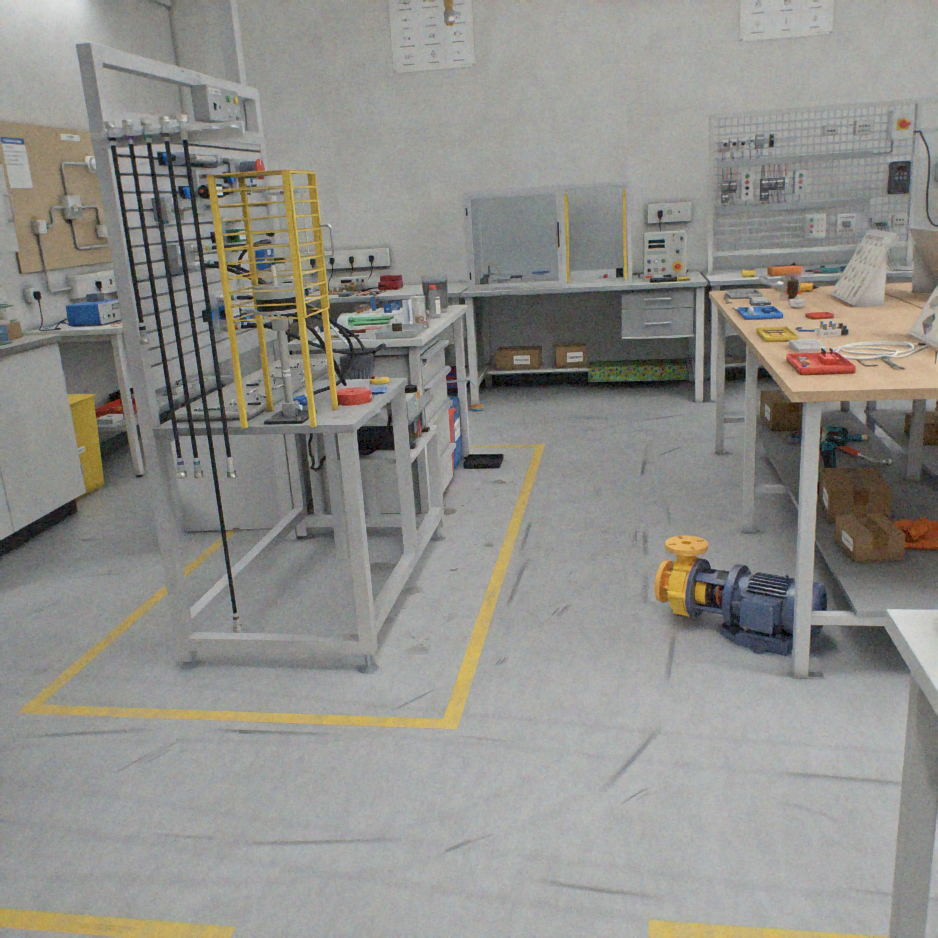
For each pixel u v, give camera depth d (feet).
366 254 22.813
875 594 8.770
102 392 19.086
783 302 13.658
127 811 7.437
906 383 7.927
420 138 22.005
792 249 20.166
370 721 8.506
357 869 6.619
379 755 7.974
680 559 9.820
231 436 13.498
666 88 20.814
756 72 20.422
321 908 6.271
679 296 19.611
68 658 10.134
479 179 22.056
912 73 19.934
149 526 14.332
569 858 6.591
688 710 8.352
